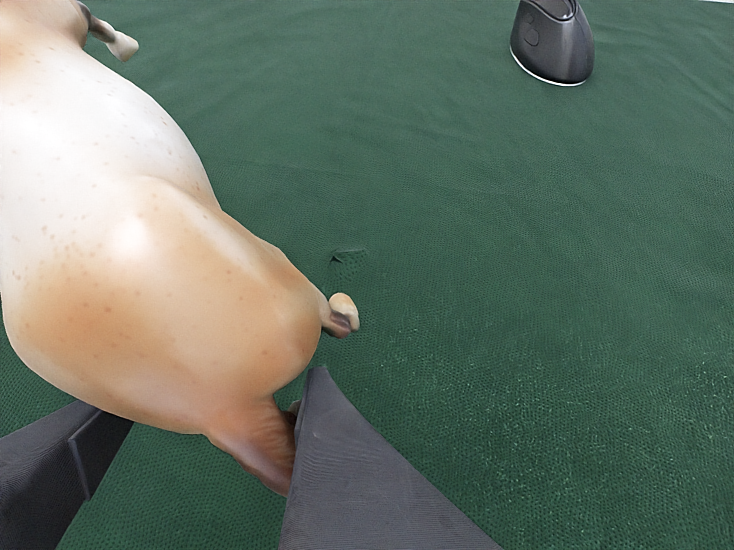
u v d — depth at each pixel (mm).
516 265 346
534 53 499
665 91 500
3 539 78
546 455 261
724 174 417
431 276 338
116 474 250
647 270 346
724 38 582
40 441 94
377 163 416
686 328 315
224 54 531
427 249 354
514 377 290
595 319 318
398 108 471
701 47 566
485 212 380
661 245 362
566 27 474
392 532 67
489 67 525
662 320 319
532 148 435
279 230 360
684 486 252
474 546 64
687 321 319
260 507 241
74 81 96
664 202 393
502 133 448
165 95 476
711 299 331
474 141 439
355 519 70
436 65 526
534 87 501
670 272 345
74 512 97
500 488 250
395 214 377
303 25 579
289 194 388
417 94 488
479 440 265
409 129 449
